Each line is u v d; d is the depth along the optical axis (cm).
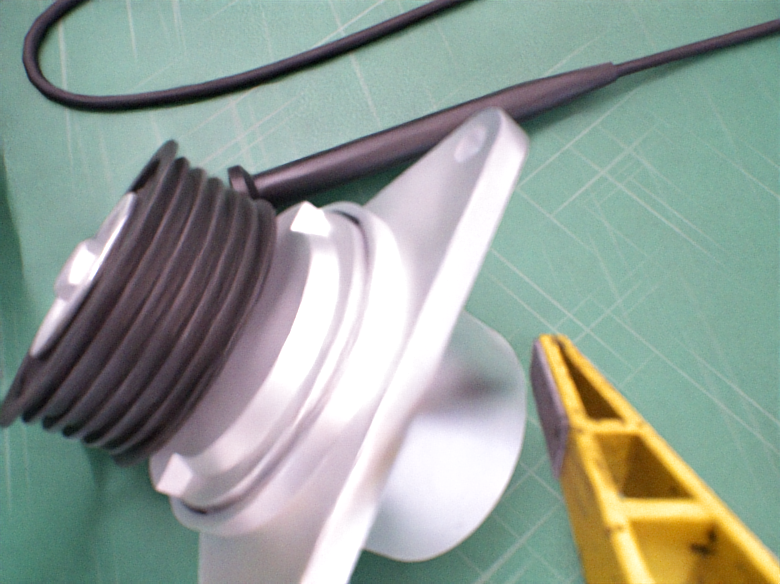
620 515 6.7
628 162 16.4
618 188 16.2
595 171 16.3
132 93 16.5
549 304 15.3
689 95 17.0
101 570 13.3
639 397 14.7
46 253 15.2
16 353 14.5
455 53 17.1
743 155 16.5
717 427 14.6
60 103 16.4
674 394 14.7
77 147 16.0
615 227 15.9
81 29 17.0
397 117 16.5
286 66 16.5
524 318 15.1
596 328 15.1
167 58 16.8
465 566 13.6
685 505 6.9
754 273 15.6
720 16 17.7
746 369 15.0
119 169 15.9
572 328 15.1
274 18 17.3
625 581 6.1
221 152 16.1
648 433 7.9
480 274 15.4
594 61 17.2
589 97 16.9
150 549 13.5
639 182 16.2
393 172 16.1
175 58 16.8
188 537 13.6
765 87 17.1
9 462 13.9
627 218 15.9
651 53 17.3
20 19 17.0
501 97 15.5
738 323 15.3
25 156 15.9
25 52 16.3
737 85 17.1
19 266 15.1
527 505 14.0
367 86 16.8
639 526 6.8
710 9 17.8
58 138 16.1
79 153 16.0
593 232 15.8
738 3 17.9
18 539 13.5
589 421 8.2
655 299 15.4
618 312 15.3
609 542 6.6
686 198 16.1
